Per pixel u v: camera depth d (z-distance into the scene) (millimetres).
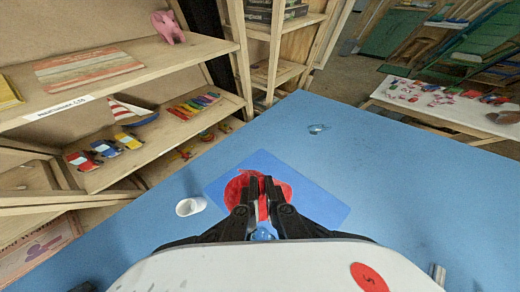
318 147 653
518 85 2076
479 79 1911
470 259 399
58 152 536
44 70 308
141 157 511
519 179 543
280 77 866
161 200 513
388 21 2221
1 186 449
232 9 353
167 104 709
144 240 438
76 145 550
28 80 303
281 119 776
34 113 237
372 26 2634
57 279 385
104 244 433
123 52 370
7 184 453
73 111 500
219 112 664
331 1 631
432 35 2311
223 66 836
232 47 421
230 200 141
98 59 343
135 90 591
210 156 630
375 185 536
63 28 371
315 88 2104
